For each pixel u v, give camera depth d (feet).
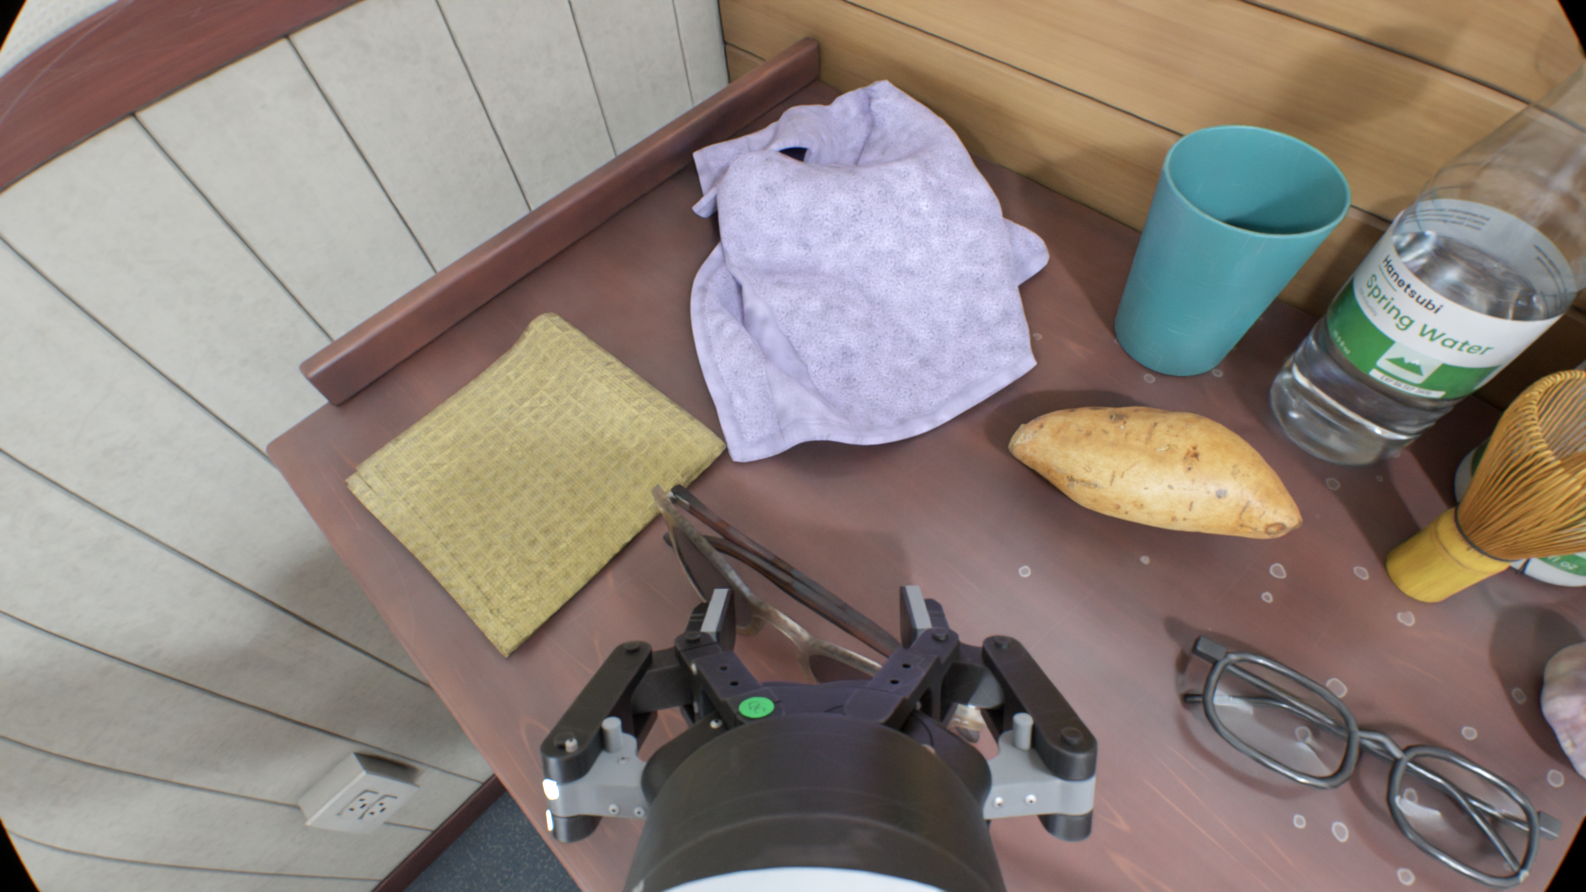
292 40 1.228
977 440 1.155
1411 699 0.898
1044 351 1.244
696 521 1.111
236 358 1.454
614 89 1.767
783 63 1.626
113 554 1.480
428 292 1.292
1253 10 1.034
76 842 1.784
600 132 1.808
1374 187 1.065
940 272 1.254
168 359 1.359
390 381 1.310
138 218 1.201
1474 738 0.866
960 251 1.254
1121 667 0.948
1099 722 0.912
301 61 1.257
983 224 1.261
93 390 1.289
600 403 1.209
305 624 1.985
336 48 1.281
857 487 1.124
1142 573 1.016
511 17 1.482
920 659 0.658
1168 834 0.839
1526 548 0.782
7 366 1.166
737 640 1.005
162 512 1.512
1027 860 0.835
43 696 1.520
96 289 1.210
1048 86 1.349
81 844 1.800
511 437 1.198
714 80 1.987
